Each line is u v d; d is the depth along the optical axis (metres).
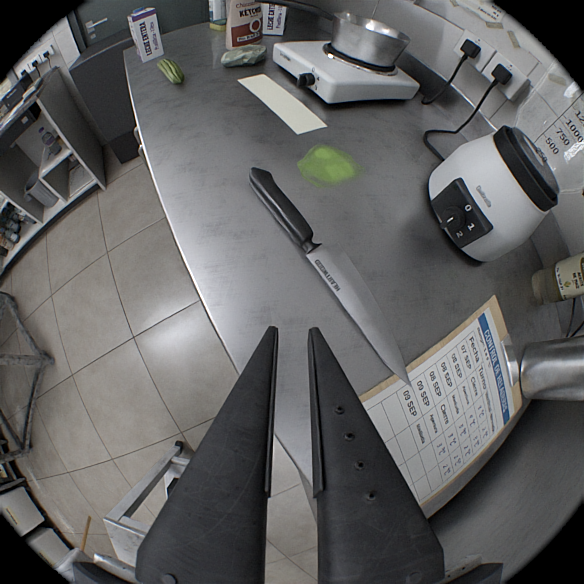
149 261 1.135
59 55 0.339
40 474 0.713
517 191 0.176
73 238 1.106
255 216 0.285
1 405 0.755
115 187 1.200
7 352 0.871
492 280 0.311
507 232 0.217
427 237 0.308
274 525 0.914
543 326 0.314
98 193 1.181
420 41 0.293
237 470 0.062
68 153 0.760
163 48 0.384
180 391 1.029
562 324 0.320
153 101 0.320
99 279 1.083
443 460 0.241
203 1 0.579
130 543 0.281
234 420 0.078
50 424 0.851
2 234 0.793
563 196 0.231
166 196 0.280
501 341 0.280
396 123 0.360
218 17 0.411
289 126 0.324
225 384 1.062
